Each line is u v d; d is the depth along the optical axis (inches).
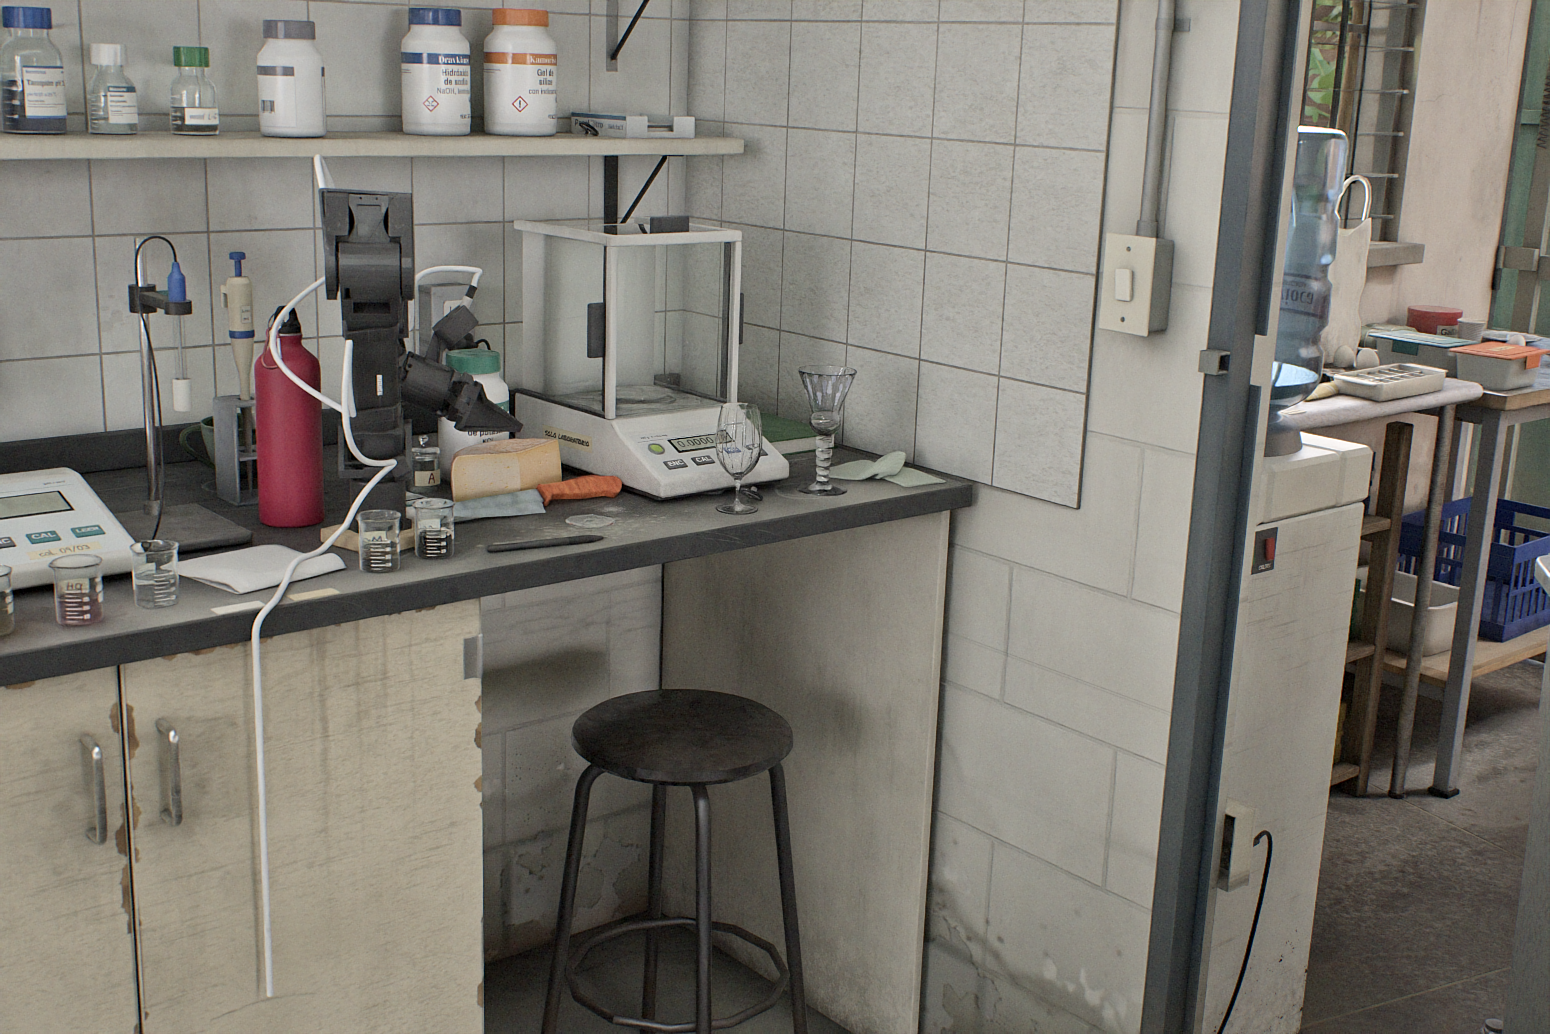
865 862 104.39
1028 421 91.37
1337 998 113.66
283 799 72.53
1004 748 96.27
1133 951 91.13
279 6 91.60
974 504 95.49
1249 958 102.08
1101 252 86.52
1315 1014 111.61
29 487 75.02
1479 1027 110.79
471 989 80.90
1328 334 138.08
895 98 95.54
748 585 109.37
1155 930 89.90
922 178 94.81
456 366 88.81
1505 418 138.78
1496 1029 93.10
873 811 103.20
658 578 116.44
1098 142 85.44
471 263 102.11
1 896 65.79
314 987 75.45
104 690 66.62
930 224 94.82
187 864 70.38
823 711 105.46
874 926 104.56
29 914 66.63
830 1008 108.86
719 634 112.36
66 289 87.78
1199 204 81.76
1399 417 171.72
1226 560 84.95
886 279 97.99
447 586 74.45
